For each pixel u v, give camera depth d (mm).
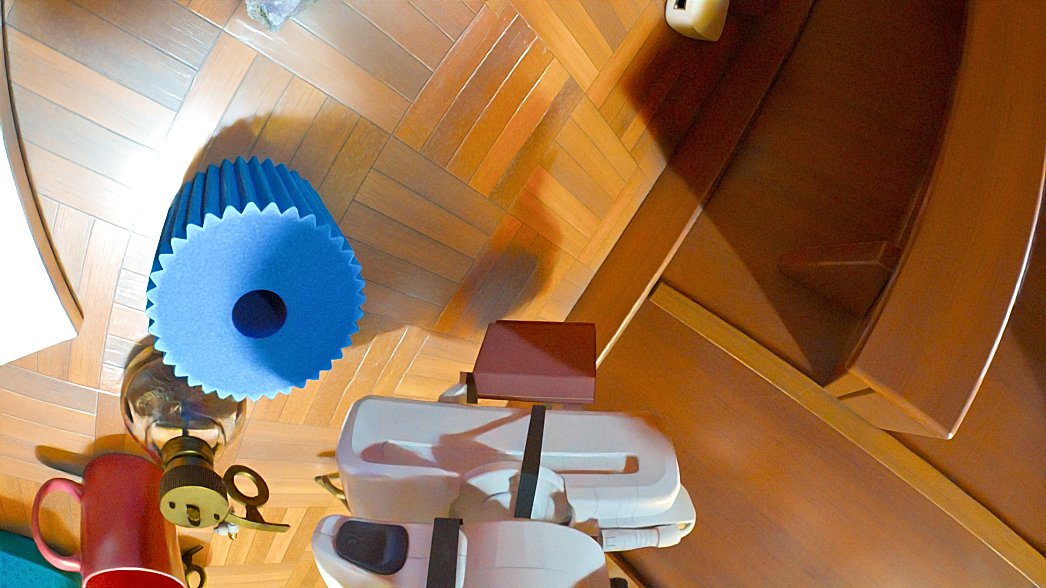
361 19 190
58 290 126
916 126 287
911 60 296
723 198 404
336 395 308
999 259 116
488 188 308
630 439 227
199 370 148
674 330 397
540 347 276
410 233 284
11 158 86
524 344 280
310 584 412
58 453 152
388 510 181
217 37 147
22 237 101
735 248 383
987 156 125
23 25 69
